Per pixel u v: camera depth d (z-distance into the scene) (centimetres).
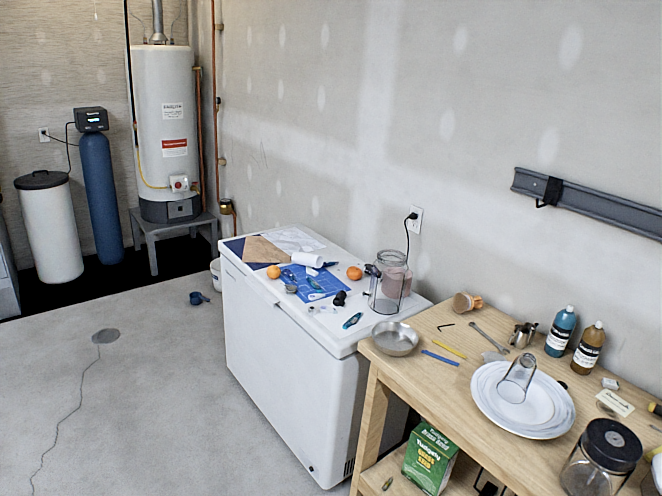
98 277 322.9
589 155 115.6
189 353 250.4
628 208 109.1
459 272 164.5
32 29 269.2
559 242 128.7
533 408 105.9
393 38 165.9
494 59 133.2
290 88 232.9
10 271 266.7
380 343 129.0
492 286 153.1
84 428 192.2
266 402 199.0
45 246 292.9
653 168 102.2
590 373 120.7
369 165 194.2
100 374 227.1
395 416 180.6
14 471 165.3
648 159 102.7
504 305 150.4
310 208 241.8
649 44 95.9
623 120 105.8
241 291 193.9
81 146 299.1
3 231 279.4
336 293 165.7
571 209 121.6
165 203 321.8
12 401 201.2
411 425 207.8
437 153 161.2
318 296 161.5
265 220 290.7
